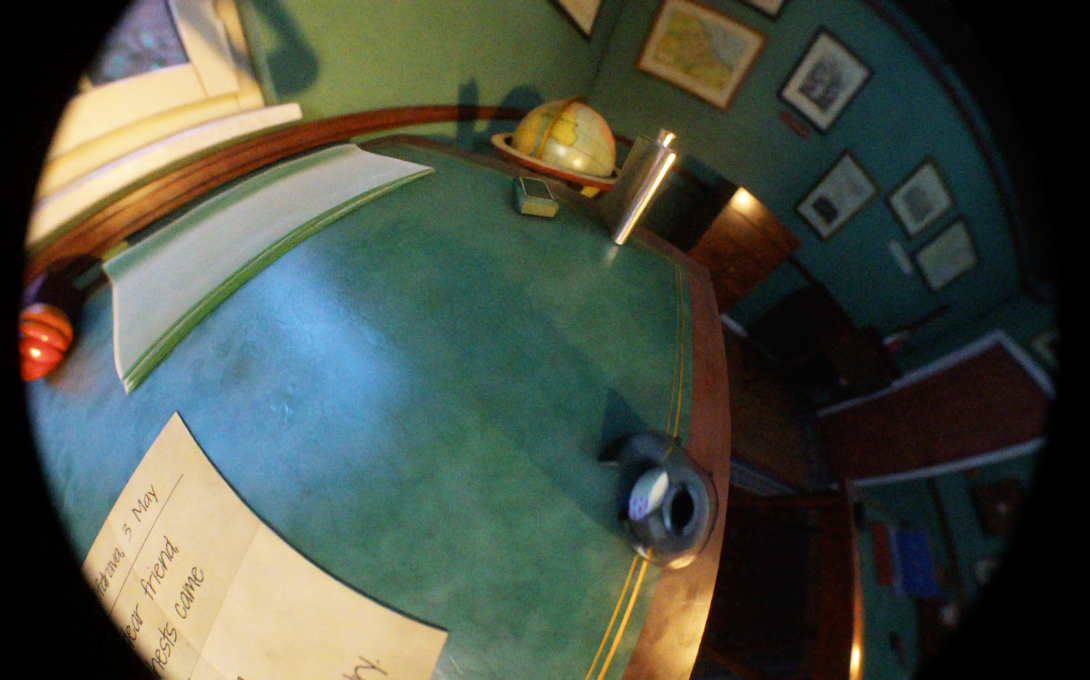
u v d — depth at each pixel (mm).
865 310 963
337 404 100
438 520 85
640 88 1000
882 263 714
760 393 1503
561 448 126
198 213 108
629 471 125
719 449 150
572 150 510
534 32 479
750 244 918
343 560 57
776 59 488
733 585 579
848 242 840
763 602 495
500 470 110
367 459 91
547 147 513
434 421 115
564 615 67
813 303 1082
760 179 1015
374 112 323
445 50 339
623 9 651
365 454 92
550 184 364
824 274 1085
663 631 62
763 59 528
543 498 106
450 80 422
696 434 154
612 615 69
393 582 59
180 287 75
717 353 222
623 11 661
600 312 202
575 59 771
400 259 176
